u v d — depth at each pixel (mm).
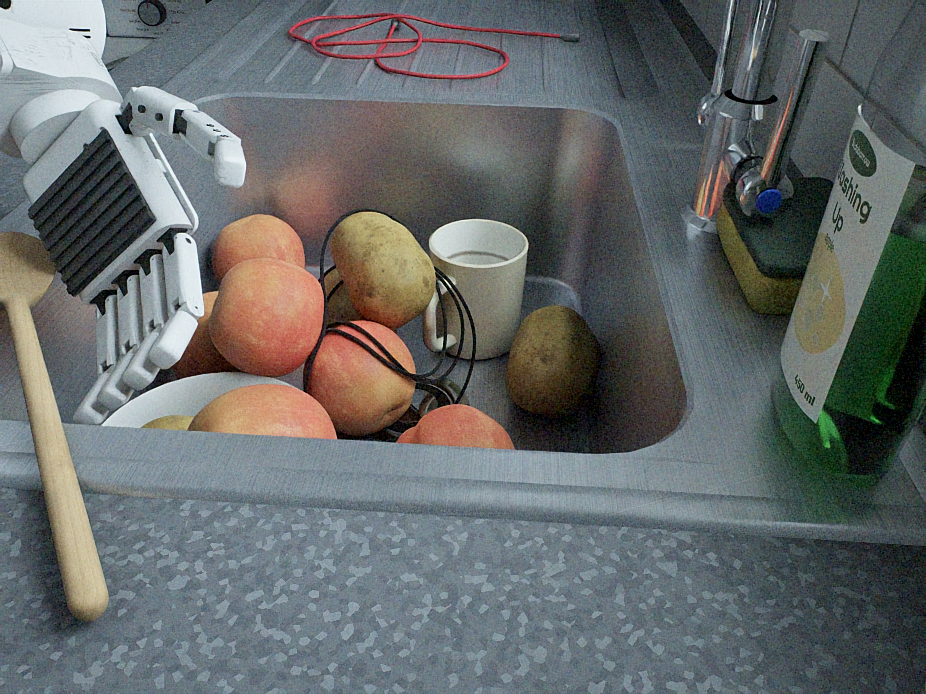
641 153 591
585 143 688
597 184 688
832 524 294
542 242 751
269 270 524
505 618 264
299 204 748
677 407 377
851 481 315
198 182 693
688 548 289
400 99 689
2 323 434
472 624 262
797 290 401
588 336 591
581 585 275
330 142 713
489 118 691
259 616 263
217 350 574
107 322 414
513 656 252
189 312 375
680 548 289
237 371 585
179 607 266
